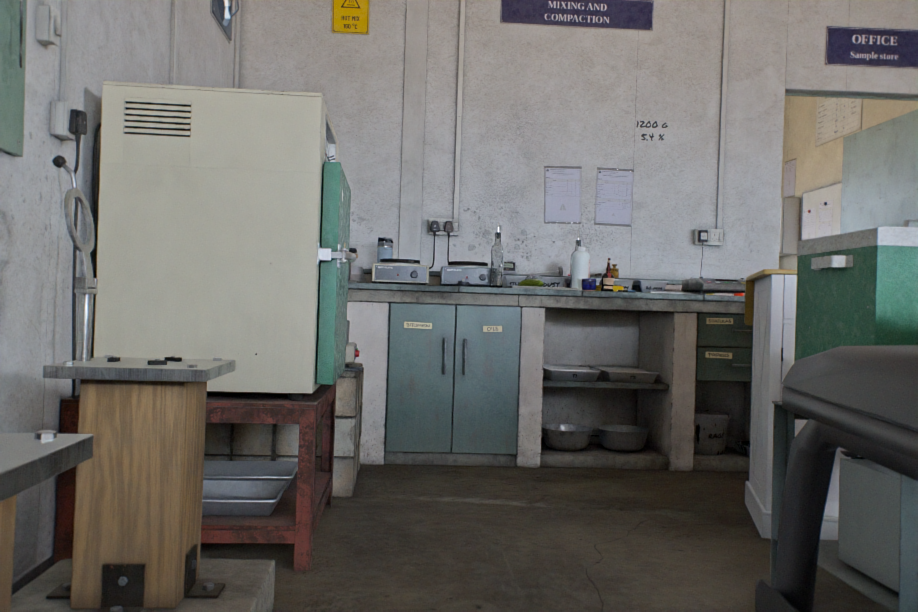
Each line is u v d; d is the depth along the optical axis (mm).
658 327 4333
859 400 336
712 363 4112
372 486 3505
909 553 1708
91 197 2511
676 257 4795
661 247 4789
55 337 2282
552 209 4743
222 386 2401
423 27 4693
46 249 2206
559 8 4751
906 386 304
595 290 4248
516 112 4735
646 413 4490
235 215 2407
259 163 2412
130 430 1708
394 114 4687
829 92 4907
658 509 3264
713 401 4708
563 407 4648
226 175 2406
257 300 2410
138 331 2386
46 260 2208
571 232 4753
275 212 2415
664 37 4797
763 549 2753
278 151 2416
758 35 4836
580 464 4081
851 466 2003
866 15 4880
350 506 3142
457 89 4713
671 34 4800
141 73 2952
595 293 4031
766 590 486
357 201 4670
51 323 2253
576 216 4754
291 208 2418
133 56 2862
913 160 5213
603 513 3164
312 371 2419
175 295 2394
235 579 1908
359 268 4295
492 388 4015
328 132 2784
